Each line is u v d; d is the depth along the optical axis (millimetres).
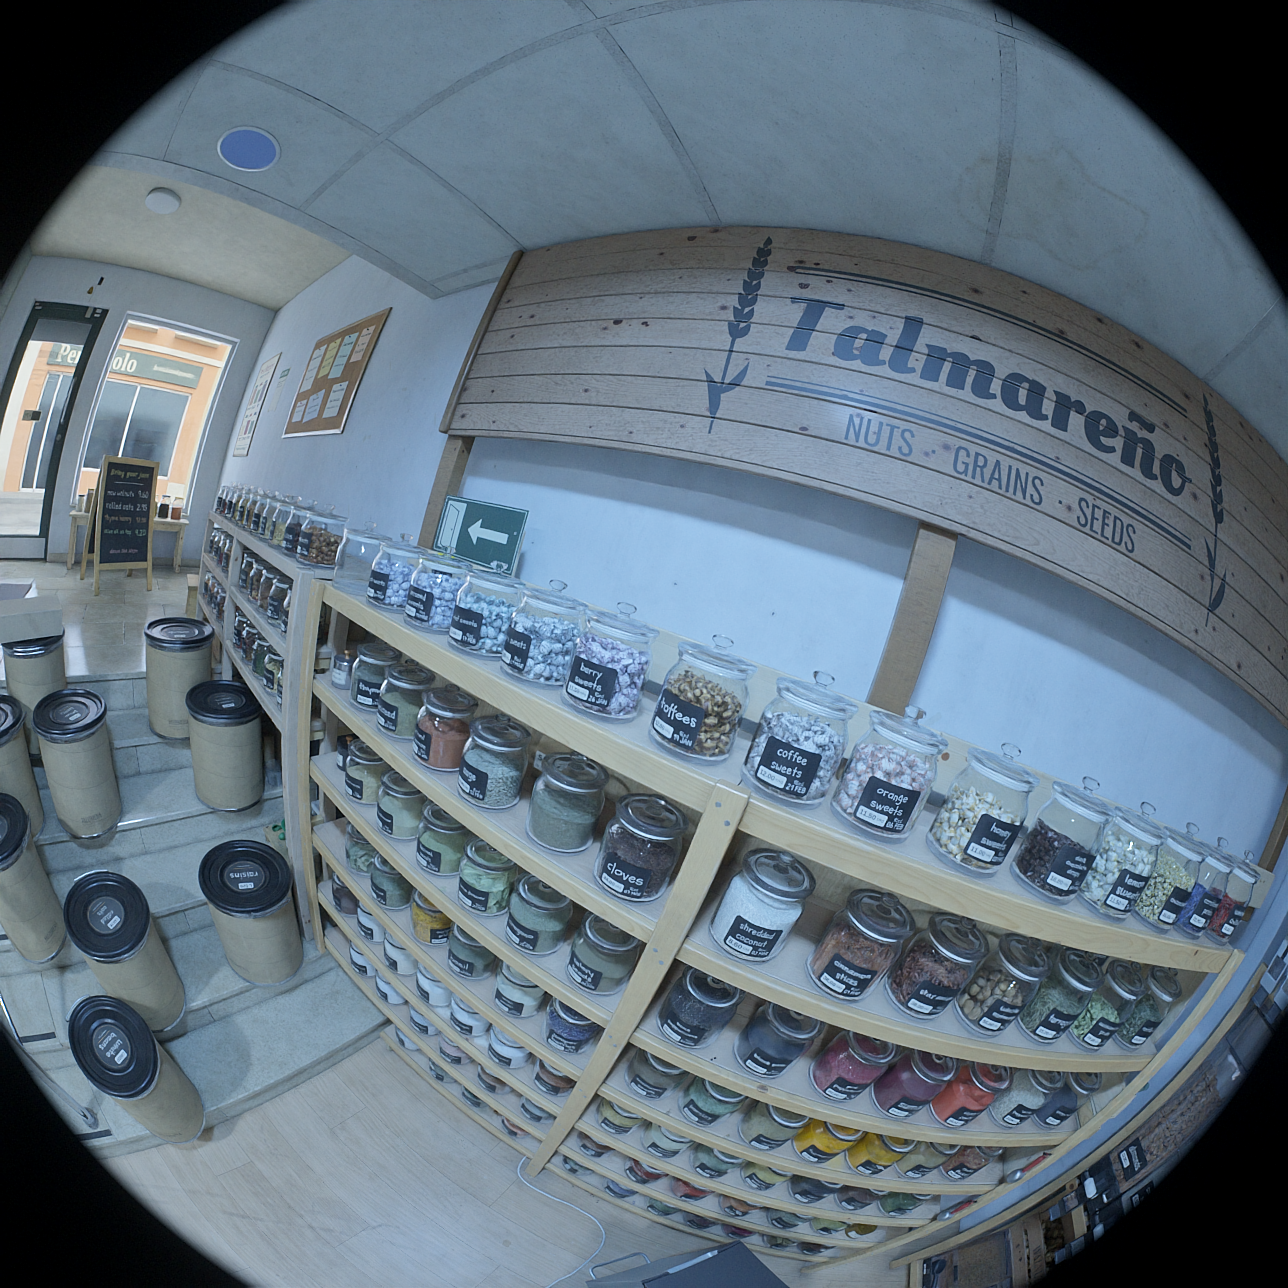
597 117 422
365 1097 882
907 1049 598
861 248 584
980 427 544
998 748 652
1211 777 375
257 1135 461
